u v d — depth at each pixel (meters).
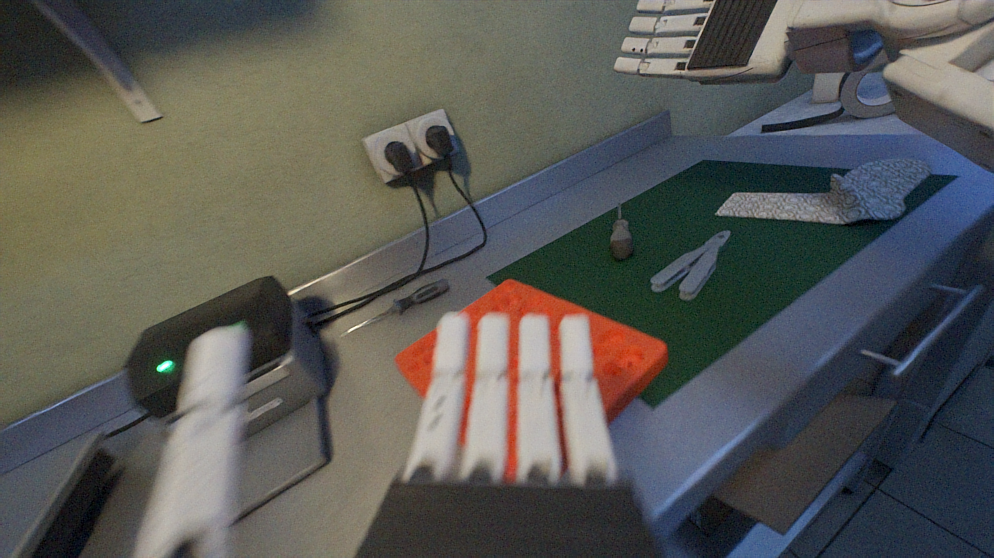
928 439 0.984
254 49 0.491
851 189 0.429
